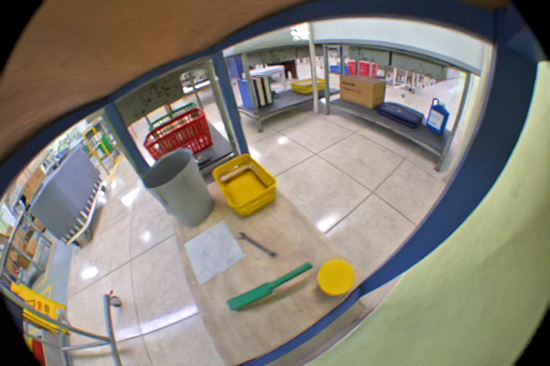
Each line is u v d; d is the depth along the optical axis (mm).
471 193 97
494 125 53
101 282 611
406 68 801
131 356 315
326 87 1469
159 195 507
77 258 731
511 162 86
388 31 633
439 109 858
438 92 2495
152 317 512
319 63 5556
